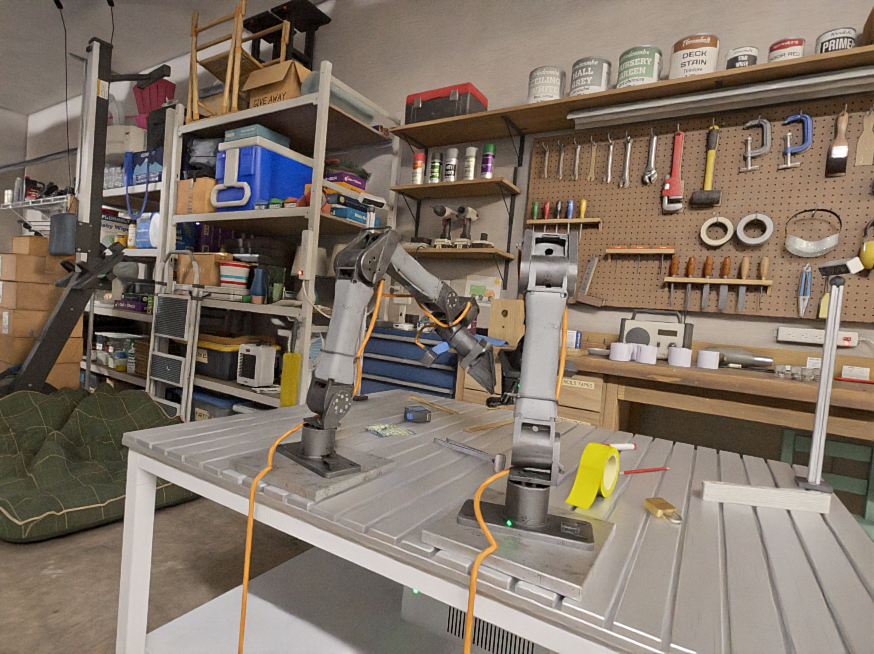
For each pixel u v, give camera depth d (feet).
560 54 7.663
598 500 2.807
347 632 3.763
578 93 6.768
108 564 5.683
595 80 6.676
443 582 2.031
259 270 8.899
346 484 2.618
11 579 5.239
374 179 9.717
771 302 5.994
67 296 8.445
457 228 8.645
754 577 2.054
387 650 3.604
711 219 6.268
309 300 7.503
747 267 6.014
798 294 5.849
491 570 1.918
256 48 10.269
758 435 6.171
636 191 6.872
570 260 2.365
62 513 6.106
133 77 8.986
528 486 2.175
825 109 5.737
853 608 1.877
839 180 5.657
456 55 8.712
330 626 3.816
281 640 3.609
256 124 8.515
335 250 8.887
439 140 8.566
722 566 2.210
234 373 9.251
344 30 10.231
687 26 6.686
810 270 5.789
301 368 7.567
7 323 9.268
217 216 8.862
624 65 6.472
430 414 4.373
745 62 5.779
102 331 13.171
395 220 9.175
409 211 9.230
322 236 10.226
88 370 10.229
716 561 2.170
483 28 8.421
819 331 5.777
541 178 7.645
